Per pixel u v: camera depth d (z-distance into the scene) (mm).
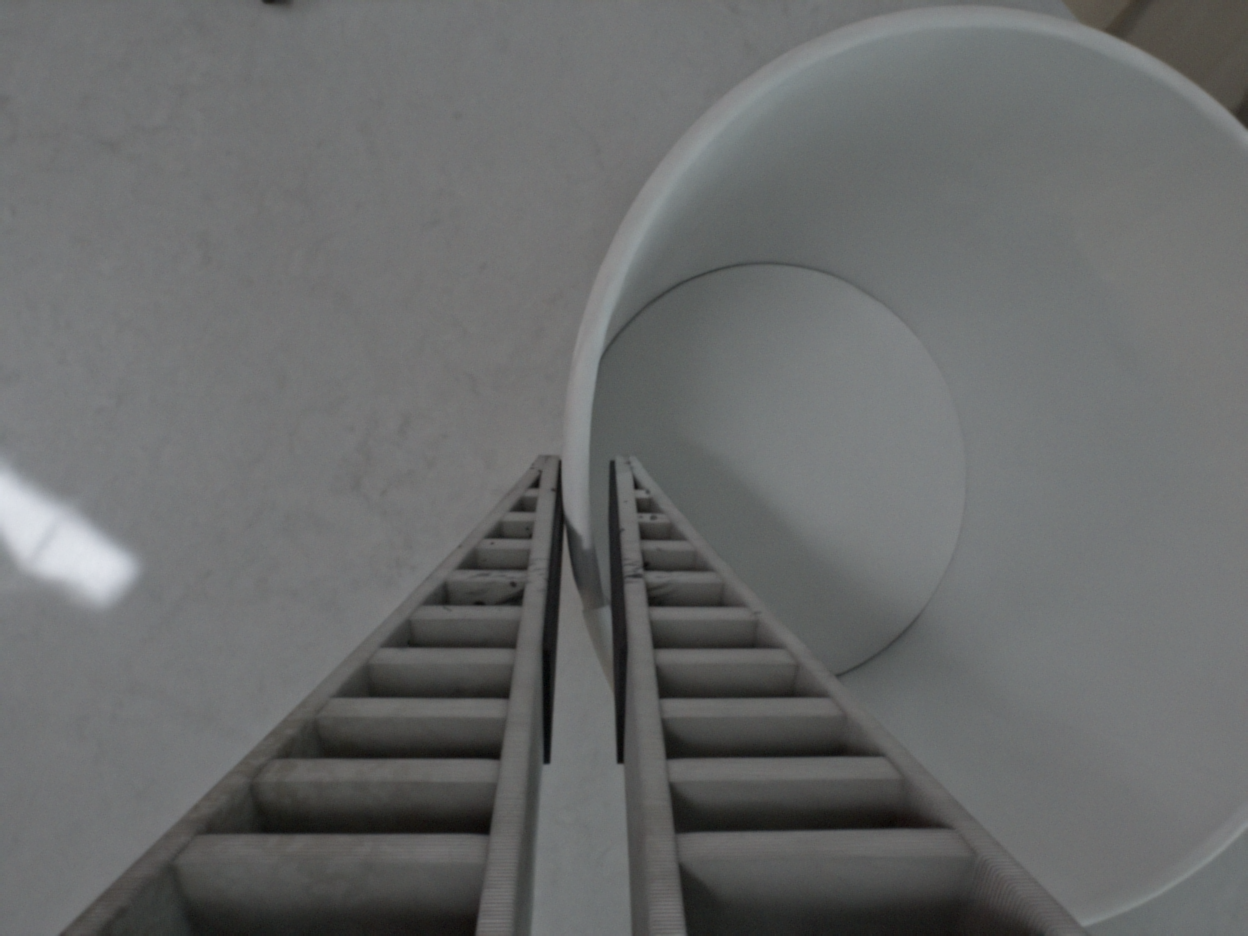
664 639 116
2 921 247
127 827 256
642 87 298
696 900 79
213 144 266
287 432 269
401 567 276
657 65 300
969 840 80
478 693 106
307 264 272
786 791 88
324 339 272
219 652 263
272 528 267
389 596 275
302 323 271
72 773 253
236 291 267
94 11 259
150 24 263
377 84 278
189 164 264
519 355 286
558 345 289
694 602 126
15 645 250
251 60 269
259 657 265
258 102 269
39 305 254
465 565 130
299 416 270
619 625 115
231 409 265
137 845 256
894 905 81
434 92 282
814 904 80
